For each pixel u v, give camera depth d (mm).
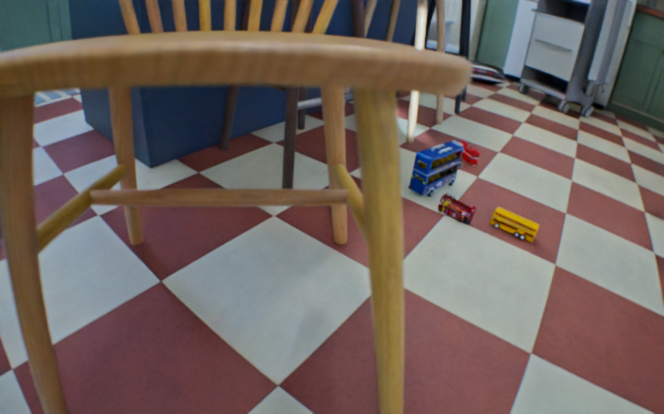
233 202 448
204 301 602
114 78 194
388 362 359
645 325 601
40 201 793
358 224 398
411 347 560
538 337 582
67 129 1205
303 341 555
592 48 1929
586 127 1924
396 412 390
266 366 508
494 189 1063
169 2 820
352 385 494
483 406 468
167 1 814
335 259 732
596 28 1853
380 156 284
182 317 566
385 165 287
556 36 2027
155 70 195
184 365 490
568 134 1716
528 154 1365
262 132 1275
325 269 705
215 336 543
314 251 748
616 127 2095
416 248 785
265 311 600
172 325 549
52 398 318
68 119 1296
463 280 706
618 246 851
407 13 1813
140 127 933
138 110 906
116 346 495
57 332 492
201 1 494
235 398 457
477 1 2679
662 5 2268
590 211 1008
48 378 309
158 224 771
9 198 243
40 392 310
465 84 239
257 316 589
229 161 1061
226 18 512
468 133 1488
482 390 492
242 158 1085
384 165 287
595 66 1879
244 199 449
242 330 560
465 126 1567
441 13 1276
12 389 388
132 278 624
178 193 436
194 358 503
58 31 1876
